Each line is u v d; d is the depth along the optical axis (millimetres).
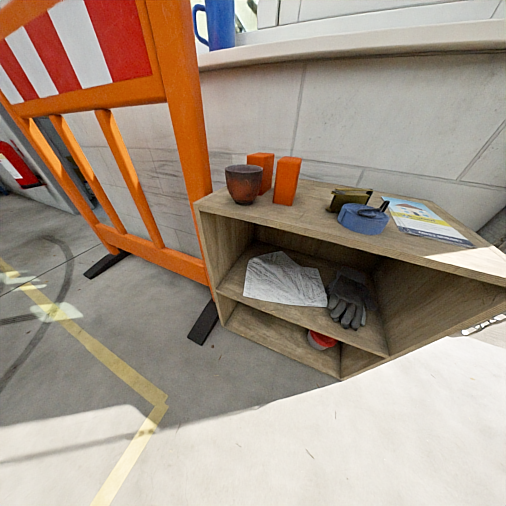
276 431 471
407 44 263
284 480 396
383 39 270
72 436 438
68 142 510
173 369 594
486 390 546
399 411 507
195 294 873
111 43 268
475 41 234
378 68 310
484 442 445
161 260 760
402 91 315
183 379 570
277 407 517
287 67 364
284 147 478
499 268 194
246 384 566
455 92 287
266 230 693
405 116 335
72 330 684
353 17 316
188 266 679
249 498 372
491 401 521
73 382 540
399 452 434
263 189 367
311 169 485
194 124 305
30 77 394
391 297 439
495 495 370
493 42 228
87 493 364
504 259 210
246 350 660
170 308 800
